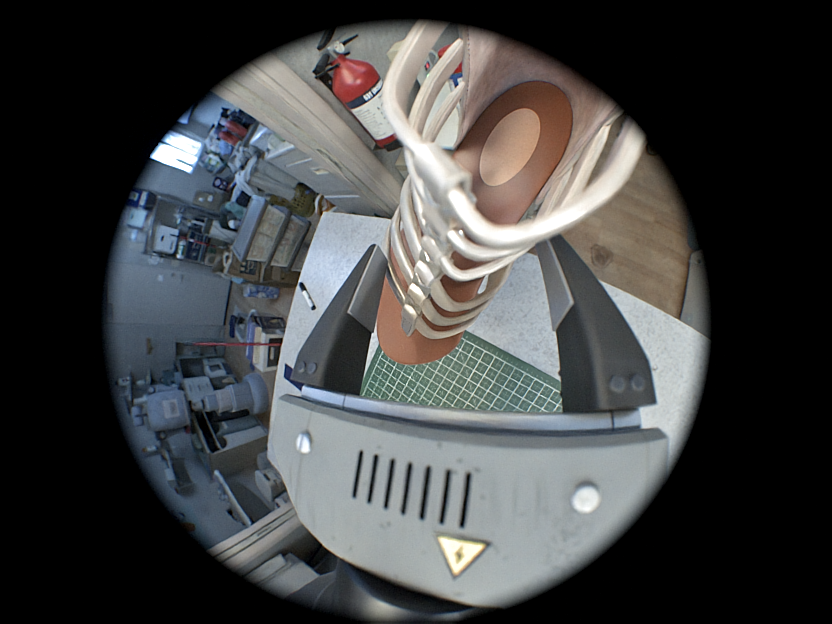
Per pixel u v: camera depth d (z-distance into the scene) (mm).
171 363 2278
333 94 306
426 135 60
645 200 703
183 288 2225
